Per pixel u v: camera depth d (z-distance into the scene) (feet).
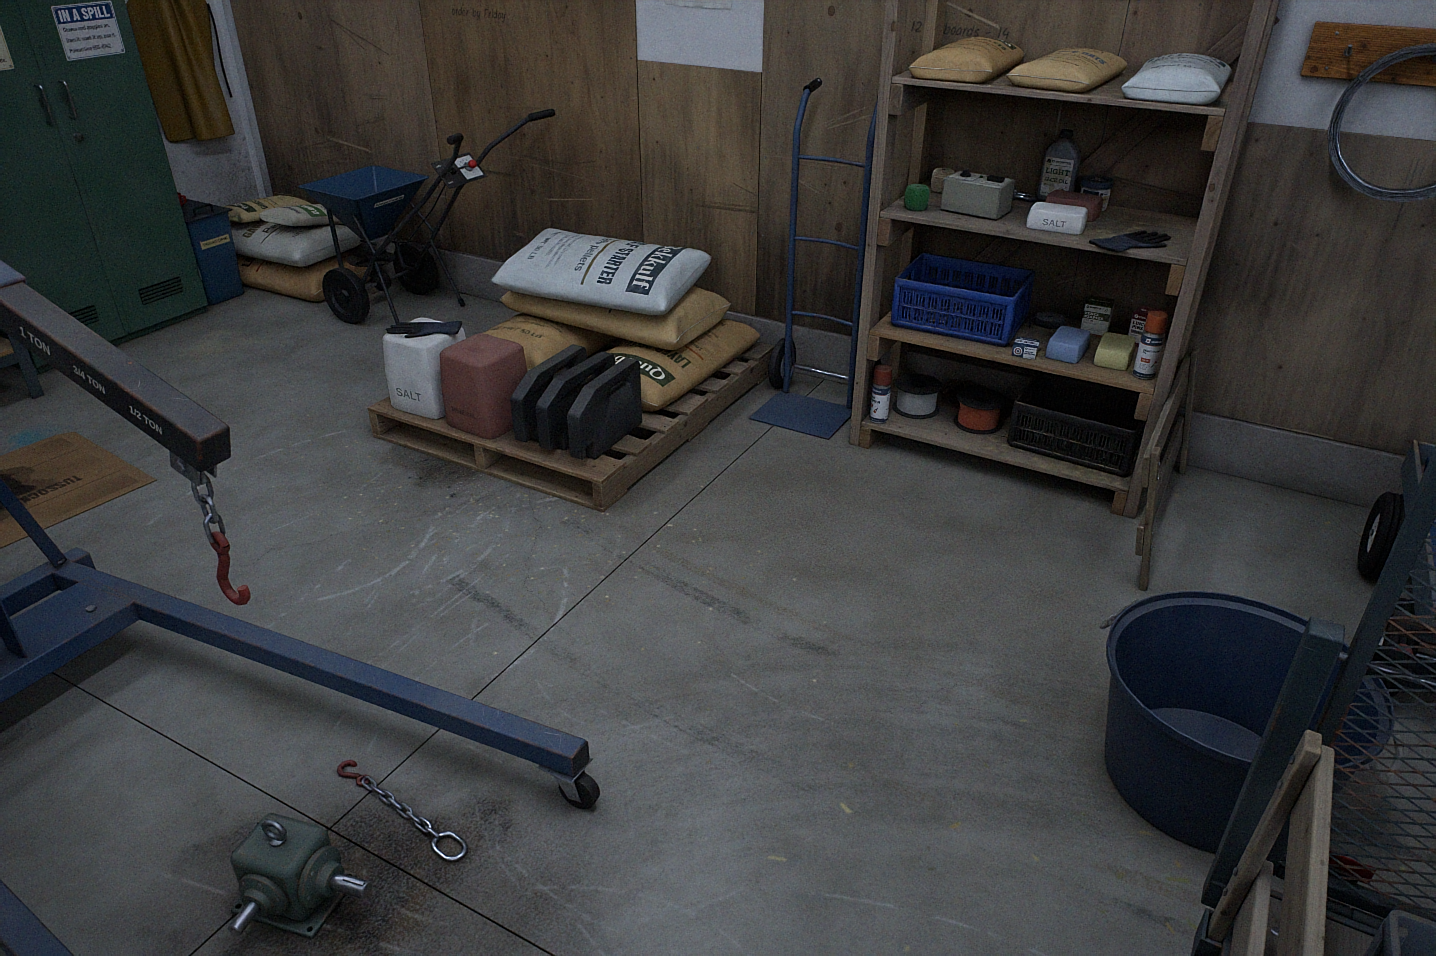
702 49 12.260
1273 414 10.904
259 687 8.353
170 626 8.338
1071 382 11.505
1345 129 9.459
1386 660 4.282
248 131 16.850
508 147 14.350
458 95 14.367
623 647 8.810
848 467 11.483
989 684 8.439
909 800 7.383
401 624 9.058
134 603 8.398
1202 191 10.257
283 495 10.897
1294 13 9.250
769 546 10.136
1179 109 8.689
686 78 12.507
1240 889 4.472
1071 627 9.081
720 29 12.031
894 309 11.093
